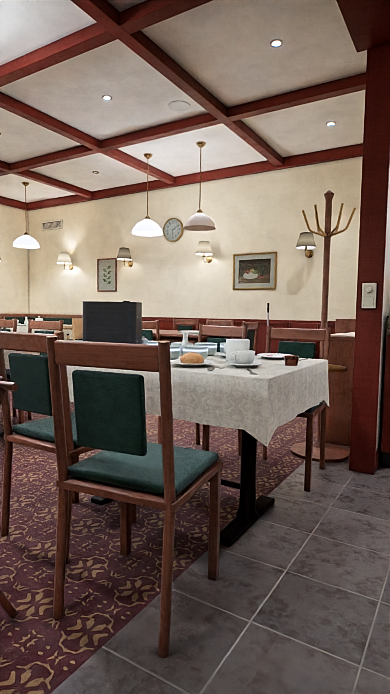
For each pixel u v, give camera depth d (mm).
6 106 3962
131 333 2132
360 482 2583
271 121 4388
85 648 1277
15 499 2275
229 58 3317
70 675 1181
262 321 5700
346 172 5074
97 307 2141
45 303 7866
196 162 5617
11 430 1898
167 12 2691
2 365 1845
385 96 2556
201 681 1169
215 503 1585
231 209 5860
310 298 5373
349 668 1220
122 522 1752
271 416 1583
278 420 1663
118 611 1437
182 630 1355
